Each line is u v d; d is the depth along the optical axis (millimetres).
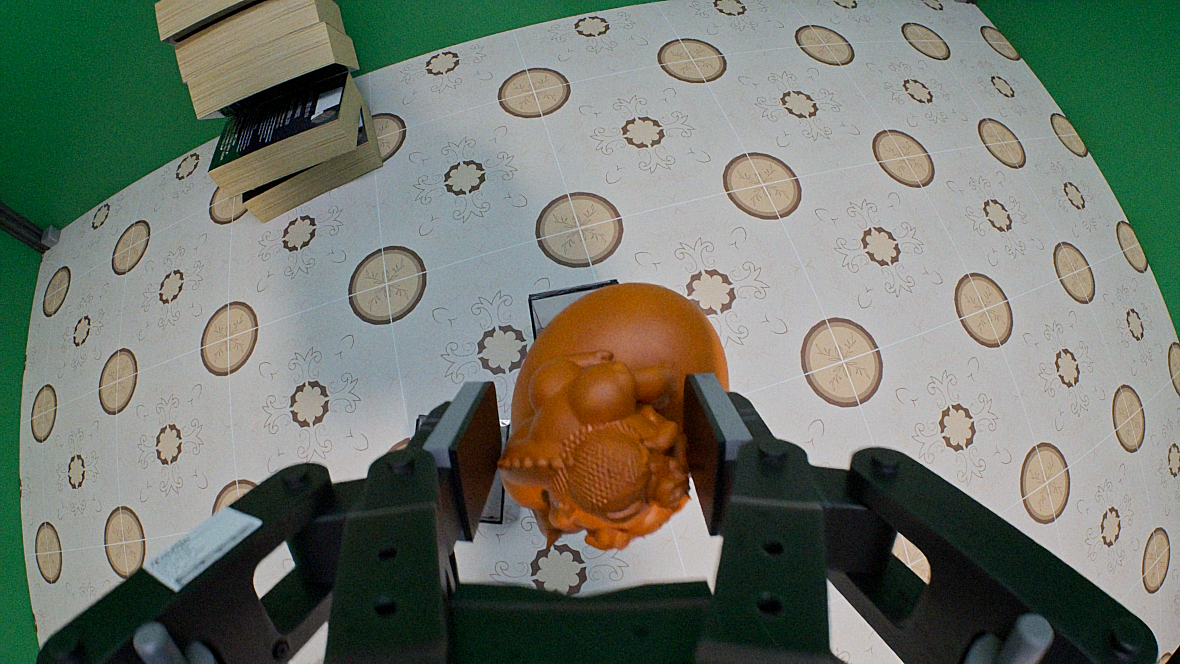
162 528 436
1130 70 375
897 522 61
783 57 580
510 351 476
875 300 469
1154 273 447
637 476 98
